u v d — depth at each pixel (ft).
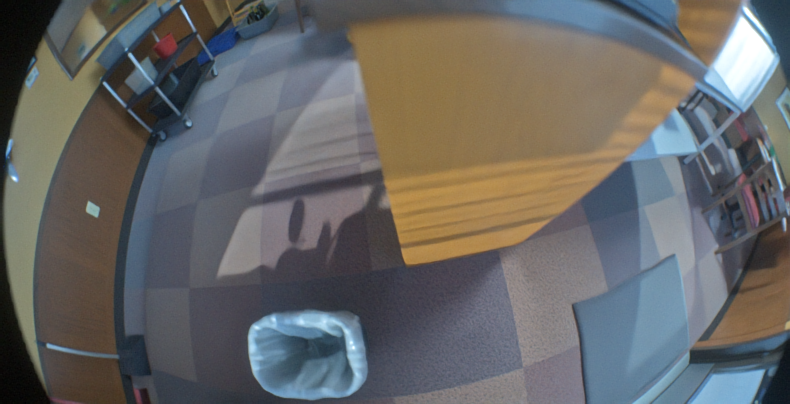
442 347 2.621
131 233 3.361
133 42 1.892
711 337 1.585
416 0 0.319
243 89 4.698
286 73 4.745
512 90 0.599
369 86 0.535
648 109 0.667
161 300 2.813
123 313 2.592
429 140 0.774
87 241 1.951
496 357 2.526
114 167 2.898
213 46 5.783
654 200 3.183
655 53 0.361
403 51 0.458
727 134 3.657
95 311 1.760
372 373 2.522
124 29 1.453
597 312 2.572
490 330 2.664
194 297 2.869
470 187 1.155
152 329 2.575
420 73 0.522
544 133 0.810
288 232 3.250
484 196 1.290
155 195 3.698
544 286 2.820
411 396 2.393
